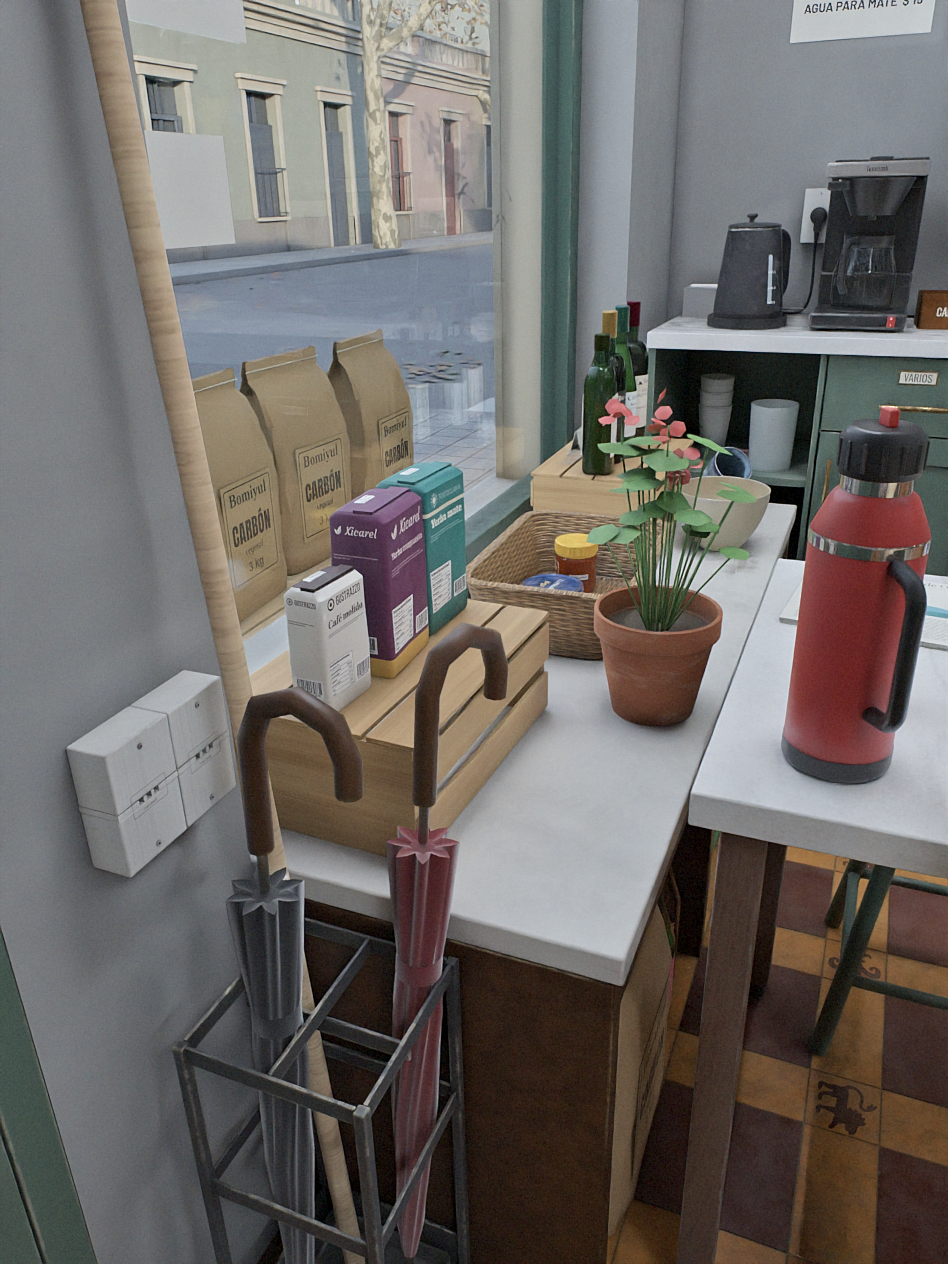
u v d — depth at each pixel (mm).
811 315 2128
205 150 1040
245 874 1049
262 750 780
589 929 943
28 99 659
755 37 2260
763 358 2516
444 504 1192
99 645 795
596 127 2055
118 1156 914
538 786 1173
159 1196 985
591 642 1463
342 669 1035
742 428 2606
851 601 759
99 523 776
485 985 989
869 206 2037
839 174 2011
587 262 2171
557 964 939
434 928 919
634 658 1246
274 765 1071
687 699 1288
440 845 907
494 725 1311
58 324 710
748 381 2553
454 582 1253
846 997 1428
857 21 2172
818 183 2326
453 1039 1015
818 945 1683
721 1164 1014
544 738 1277
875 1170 1295
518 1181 1092
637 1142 1207
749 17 2249
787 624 1134
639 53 1993
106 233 740
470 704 1088
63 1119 836
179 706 837
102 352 753
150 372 805
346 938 1024
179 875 940
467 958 984
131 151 694
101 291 743
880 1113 1375
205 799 891
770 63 2268
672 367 2410
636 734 1281
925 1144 1329
